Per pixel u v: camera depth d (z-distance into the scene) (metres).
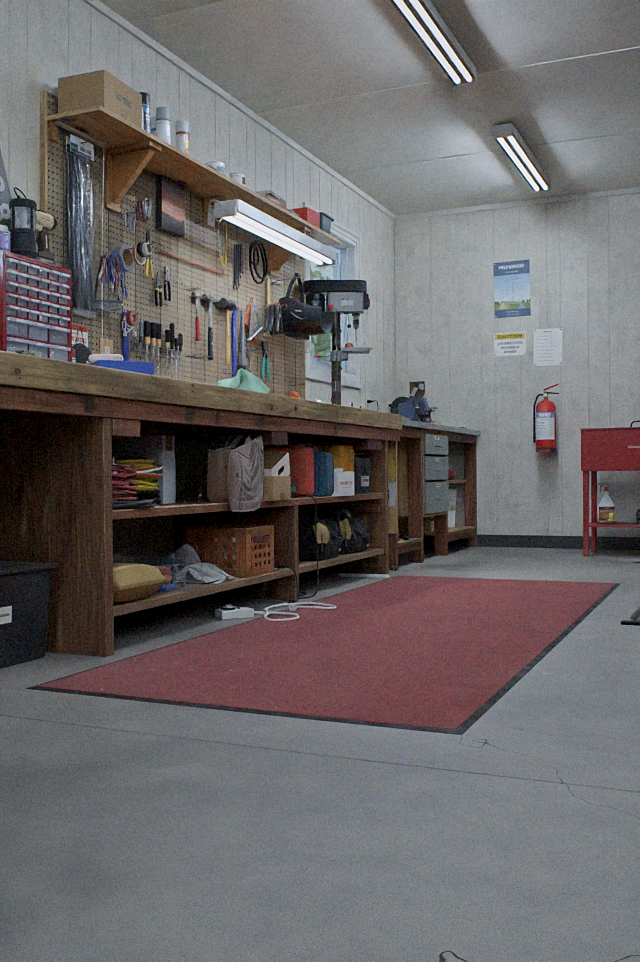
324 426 4.618
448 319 7.526
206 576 3.847
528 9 4.236
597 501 7.084
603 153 6.190
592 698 2.435
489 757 1.941
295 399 4.292
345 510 5.221
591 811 1.622
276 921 1.232
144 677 2.709
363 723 2.209
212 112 5.048
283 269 5.770
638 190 6.925
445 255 7.530
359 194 6.957
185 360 4.749
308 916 1.246
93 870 1.395
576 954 1.137
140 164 4.097
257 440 4.010
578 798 1.689
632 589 4.664
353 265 6.892
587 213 7.091
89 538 3.059
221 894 1.313
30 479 3.153
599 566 5.804
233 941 1.179
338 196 6.632
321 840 1.507
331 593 4.620
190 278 4.794
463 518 7.494
